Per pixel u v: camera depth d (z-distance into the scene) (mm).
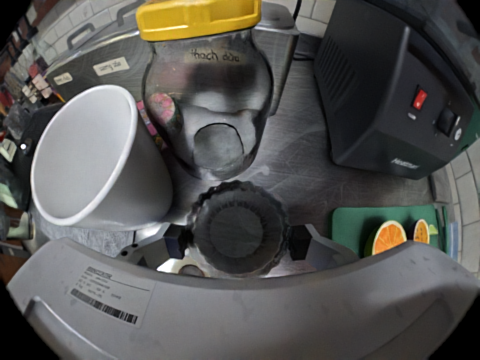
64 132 73
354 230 162
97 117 96
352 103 156
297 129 234
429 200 193
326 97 229
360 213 172
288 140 225
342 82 177
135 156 71
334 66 197
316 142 227
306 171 206
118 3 208
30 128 206
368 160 168
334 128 200
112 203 61
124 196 69
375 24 87
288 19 130
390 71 87
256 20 59
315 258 76
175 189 186
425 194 199
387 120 110
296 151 218
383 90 101
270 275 150
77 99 71
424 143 112
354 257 57
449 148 103
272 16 122
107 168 141
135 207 85
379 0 89
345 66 165
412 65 71
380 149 143
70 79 152
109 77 168
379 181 206
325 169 209
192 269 148
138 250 61
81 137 93
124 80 178
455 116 64
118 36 114
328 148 224
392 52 78
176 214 173
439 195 186
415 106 91
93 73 155
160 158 118
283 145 221
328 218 177
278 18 122
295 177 201
